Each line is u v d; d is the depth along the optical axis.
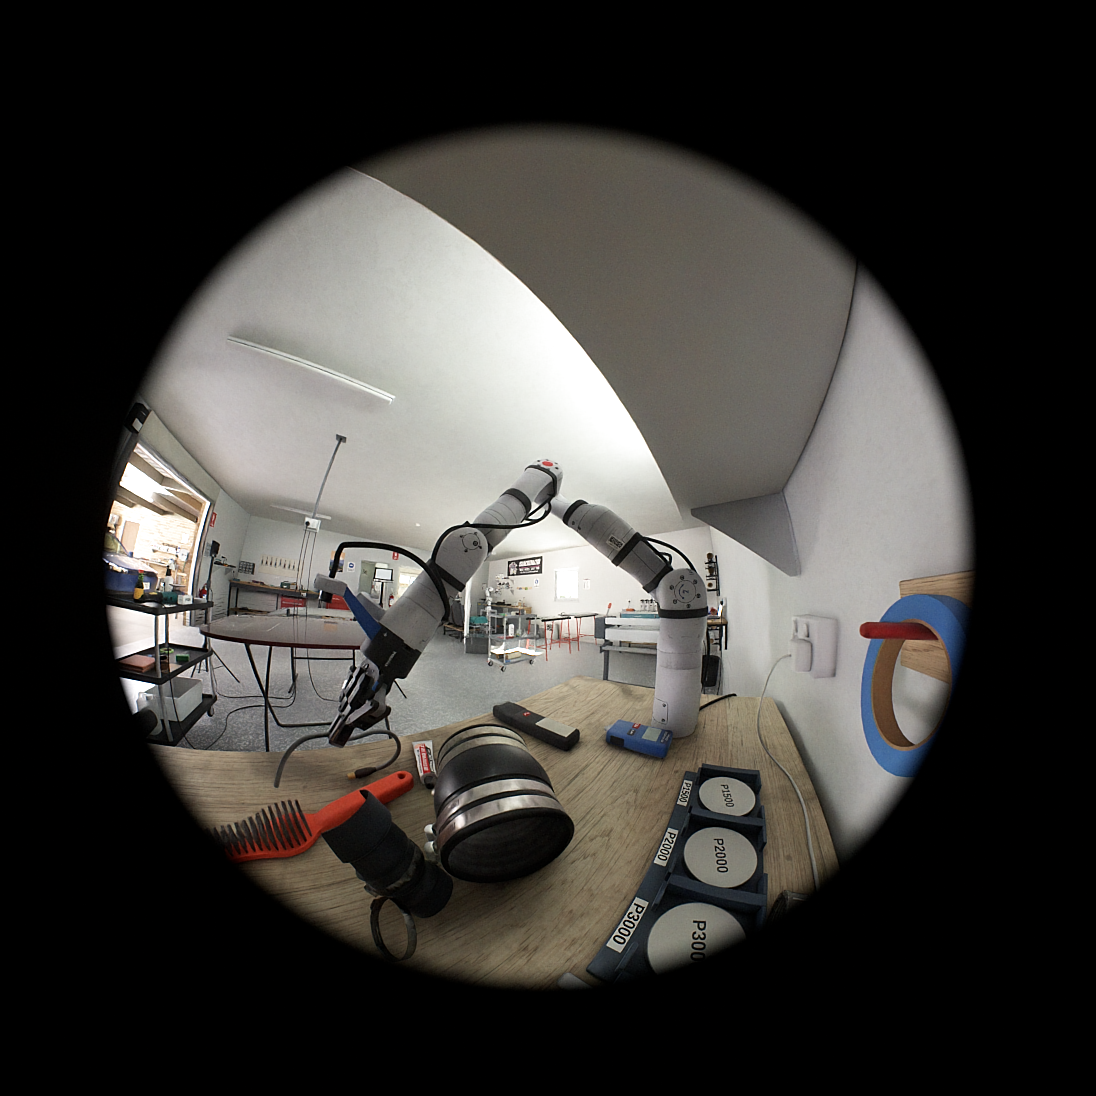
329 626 1.047
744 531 0.361
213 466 1.188
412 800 0.155
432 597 0.276
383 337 0.831
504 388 1.396
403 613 0.247
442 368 1.165
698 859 0.065
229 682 0.776
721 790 0.138
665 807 0.149
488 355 1.108
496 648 4.180
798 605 0.272
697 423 0.207
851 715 0.076
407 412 1.524
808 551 0.228
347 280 0.415
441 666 3.072
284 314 0.391
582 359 1.135
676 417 0.206
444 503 3.478
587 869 0.087
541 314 0.840
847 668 0.106
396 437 1.816
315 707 1.157
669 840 0.100
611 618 1.901
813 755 0.114
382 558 6.029
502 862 0.093
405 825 0.116
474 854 0.095
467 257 0.493
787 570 0.289
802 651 0.174
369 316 0.667
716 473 0.300
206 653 0.474
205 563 1.510
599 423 1.738
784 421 0.156
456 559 0.307
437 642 4.728
